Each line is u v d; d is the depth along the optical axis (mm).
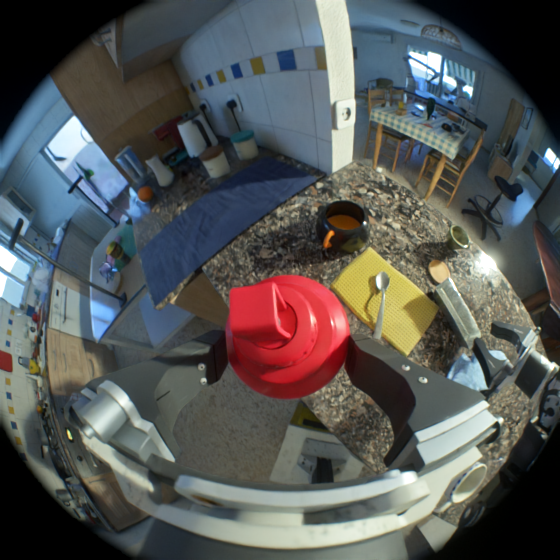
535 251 823
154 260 488
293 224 424
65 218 1423
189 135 580
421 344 267
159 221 569
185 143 622
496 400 155
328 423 250
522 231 992
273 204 477
